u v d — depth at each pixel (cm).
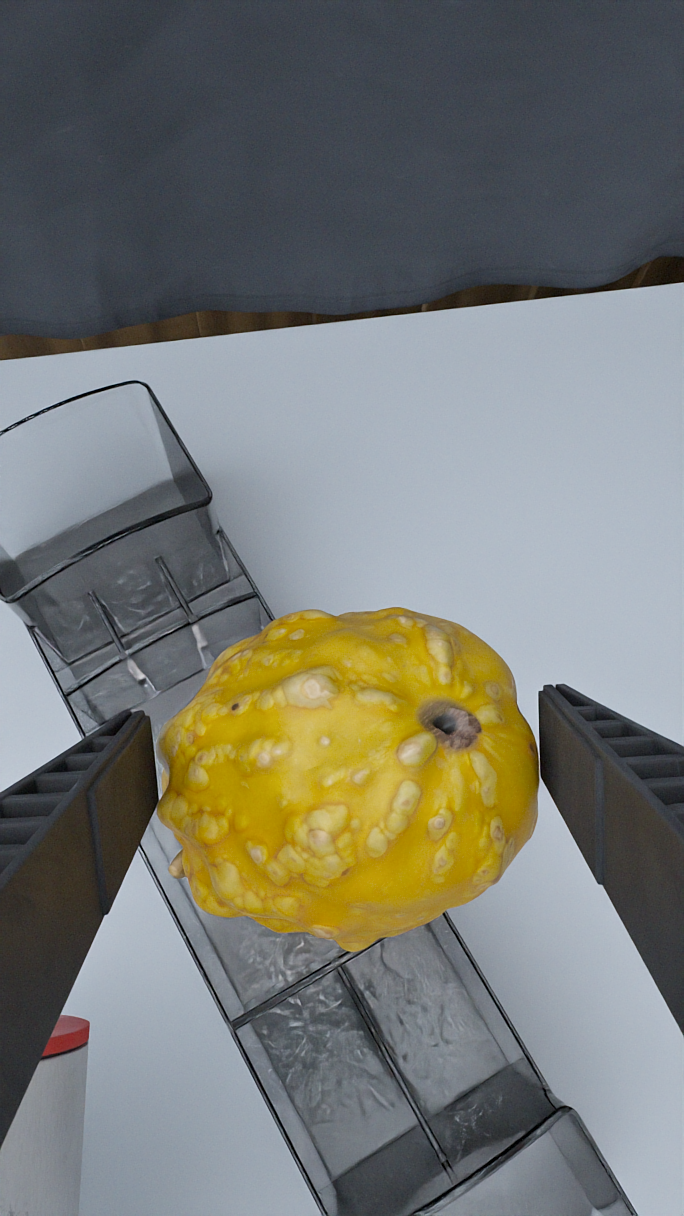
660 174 37.6
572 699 16.6
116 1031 33.8
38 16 28.0
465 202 37.8
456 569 39.5
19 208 34.9
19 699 37.4
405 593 39.1
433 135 33.9
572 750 14.8
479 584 39.3
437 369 42.4
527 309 43.5
